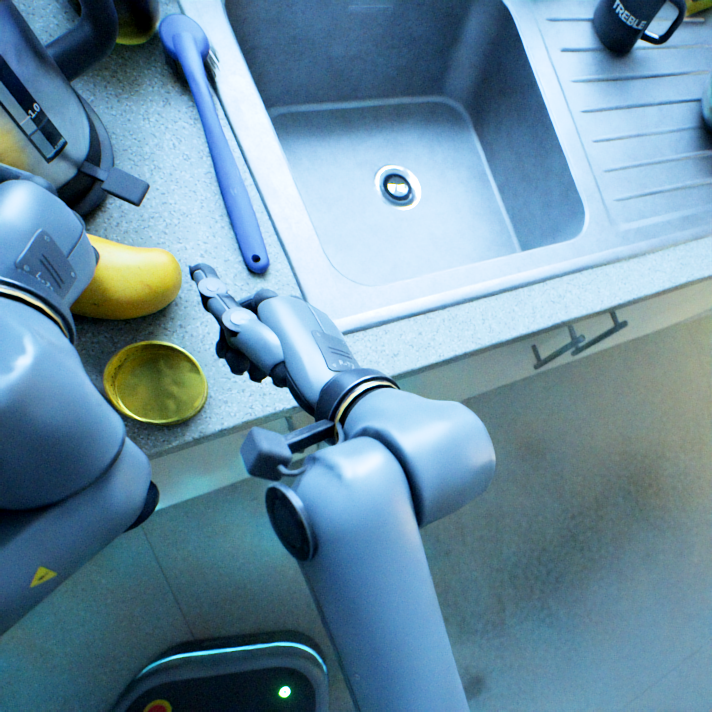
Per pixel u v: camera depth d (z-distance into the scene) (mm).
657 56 740
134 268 400
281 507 230
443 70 726
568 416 1665
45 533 235
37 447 209
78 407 222
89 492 246
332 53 628
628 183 694
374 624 243
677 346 1891
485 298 584
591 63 687
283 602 1269
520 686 1510
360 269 698
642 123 715
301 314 341
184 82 474
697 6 759
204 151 476
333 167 695
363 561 234
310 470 243
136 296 405
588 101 678
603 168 678
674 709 1735
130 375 435
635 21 654
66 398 216
